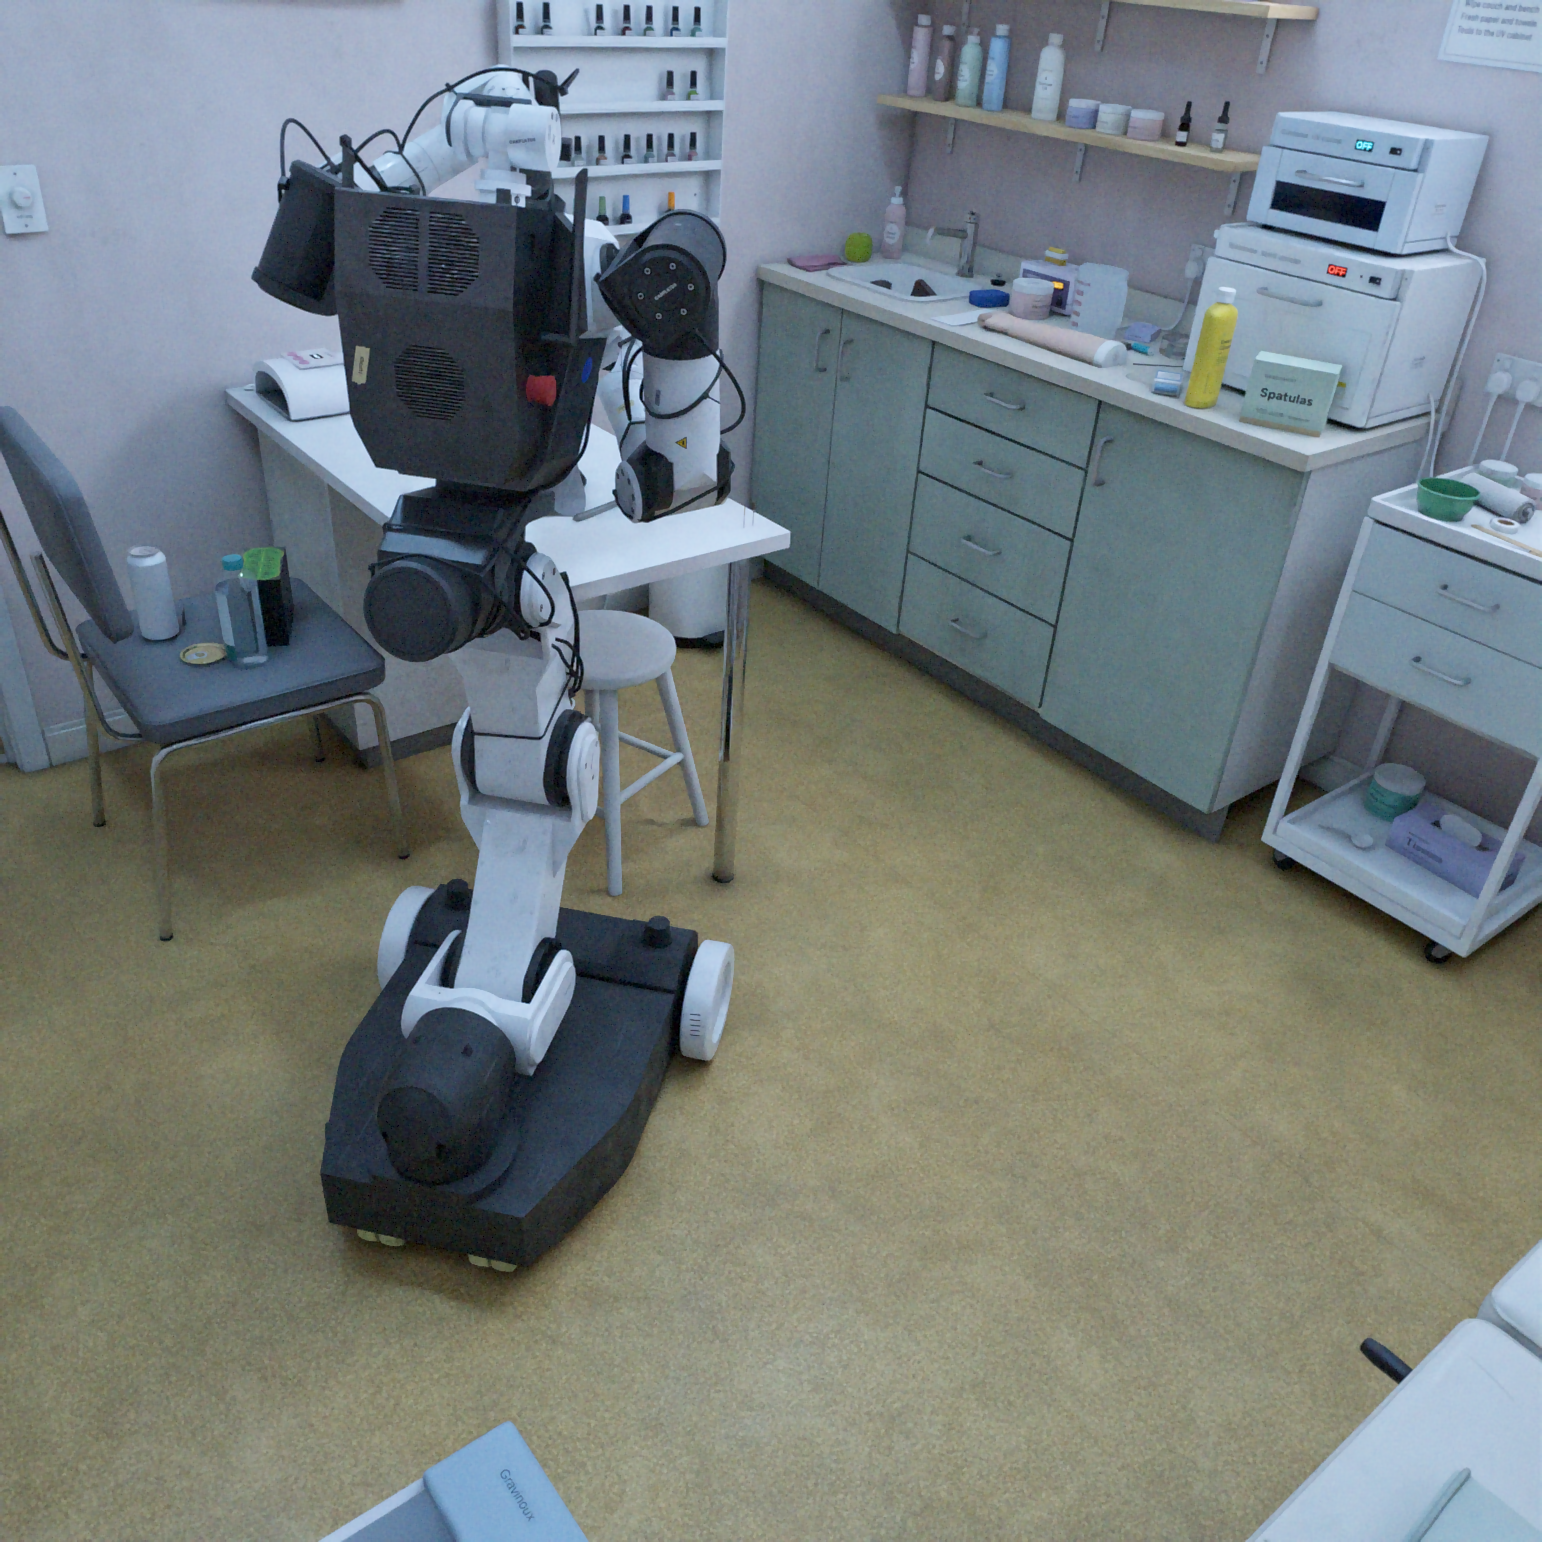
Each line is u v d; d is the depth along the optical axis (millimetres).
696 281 1405
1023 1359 1823
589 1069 2002
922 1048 2324
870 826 2892
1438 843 2644
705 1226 1979
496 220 1325
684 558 2171
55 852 2640
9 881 2555
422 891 2297
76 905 2508
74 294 2513
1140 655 2844
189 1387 1714
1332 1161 2160
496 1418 1706
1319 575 2637
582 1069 2001
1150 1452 1720
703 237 1459
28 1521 1560
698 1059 2269
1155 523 2713
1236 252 2594
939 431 3123
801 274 3372
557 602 1682
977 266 3502
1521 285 2492
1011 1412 1756
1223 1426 1757
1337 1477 1042
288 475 2753
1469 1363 1133
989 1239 1990
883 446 3291
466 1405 1718
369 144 2718
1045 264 3197
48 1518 1564
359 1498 1609
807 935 2566
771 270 3400
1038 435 2889
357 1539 1418
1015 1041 2353
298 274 1525
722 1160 2087
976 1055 2318
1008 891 2724
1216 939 2632
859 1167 2091
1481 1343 1150
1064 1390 1788
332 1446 1661
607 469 2497
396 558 1475
